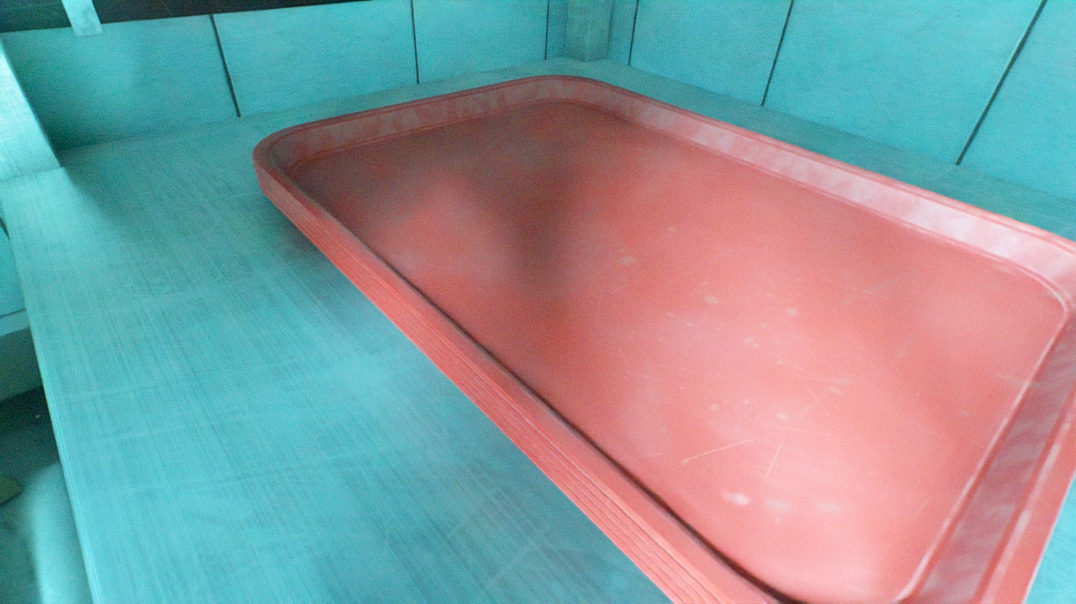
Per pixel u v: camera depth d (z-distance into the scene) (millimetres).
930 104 510
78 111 452
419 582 179
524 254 298
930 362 242
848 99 560
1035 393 224
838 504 183
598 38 702
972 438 208
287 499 200
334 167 377
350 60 578
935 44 491
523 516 199
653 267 293
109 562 180
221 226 350
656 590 179
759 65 615
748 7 601
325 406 236
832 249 316
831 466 195
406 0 587
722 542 171
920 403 222
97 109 459
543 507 202
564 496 206
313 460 214
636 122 469
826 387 227
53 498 433
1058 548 197
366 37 578
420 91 585
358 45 576
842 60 551
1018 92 461
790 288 283
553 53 755
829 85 569
